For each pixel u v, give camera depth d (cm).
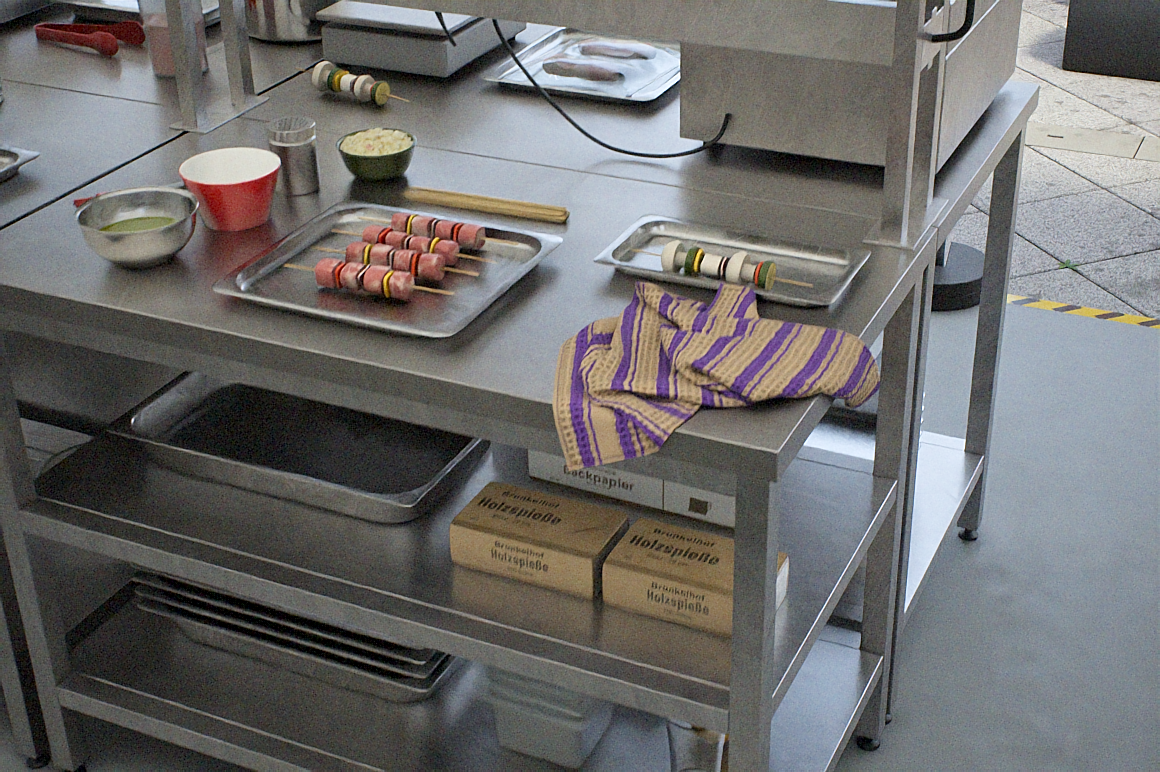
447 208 237.5
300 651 251.2
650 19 231.9
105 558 285.3
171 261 223.1
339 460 250.3
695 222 226.3
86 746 265.1
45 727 266.7
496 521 223.2
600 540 218.7
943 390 371.5
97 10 318.8
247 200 228.8
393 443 254.3
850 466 246.1
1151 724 272.5
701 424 182.4
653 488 234.4
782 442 178.7
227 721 247.4
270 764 240.8
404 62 286.9
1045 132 513.4
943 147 240.0
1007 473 340.6
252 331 204.4
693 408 184.8
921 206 233.5
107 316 212.3
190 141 263.3
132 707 250.6
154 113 275.2
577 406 186.0
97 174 251.5
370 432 257.4
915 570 277.6
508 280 211.2
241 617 255.2
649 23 232.2
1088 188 473.7
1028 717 274.5
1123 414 360.7
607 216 233.8
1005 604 301.6
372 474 246.6
